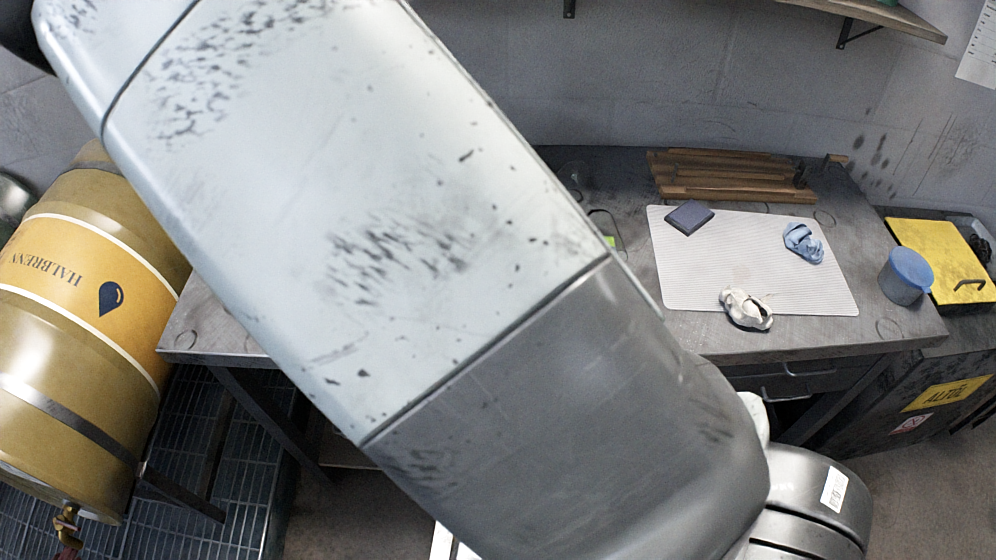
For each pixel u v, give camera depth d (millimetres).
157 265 987
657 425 99
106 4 75
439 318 93
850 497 159
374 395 97
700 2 863
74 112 1000
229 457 1489
